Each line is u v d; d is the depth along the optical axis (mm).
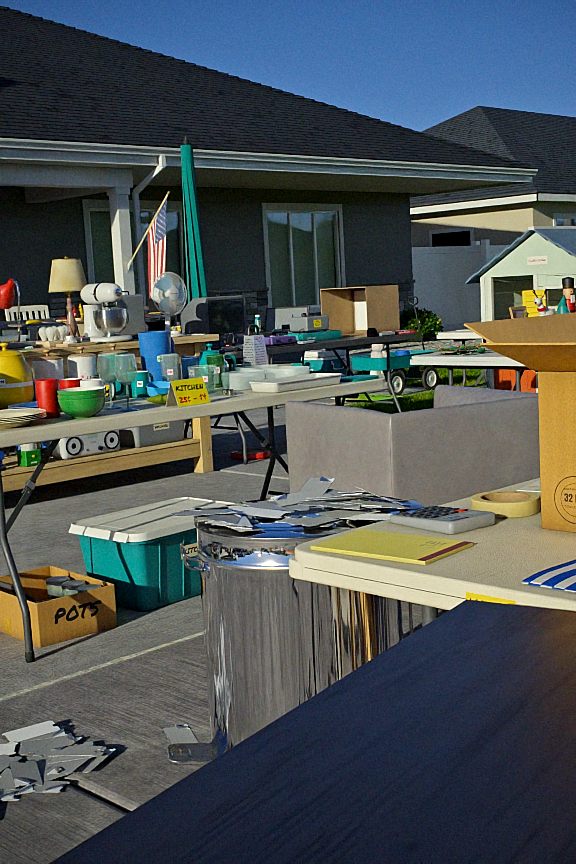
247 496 6215
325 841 746
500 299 10264
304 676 2345
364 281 20989
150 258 14260
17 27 18692
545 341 1818
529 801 787
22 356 4070
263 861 725
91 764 2727
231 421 9823
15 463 6426
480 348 5804
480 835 743
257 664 2365
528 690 998
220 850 742
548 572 1435
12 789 2607
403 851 728
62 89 15664
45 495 6596
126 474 7212
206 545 2426
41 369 4190
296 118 18326
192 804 811
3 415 3635
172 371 4399
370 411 3556
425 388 11528
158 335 4508
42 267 16213
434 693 1003
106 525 4160
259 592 2338
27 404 3979
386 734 918
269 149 15868
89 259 16735
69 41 18846
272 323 11456
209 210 18297
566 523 1687
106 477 7135
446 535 1709
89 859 739
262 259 19178
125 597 4091
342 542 1673
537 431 3715
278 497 2631
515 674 1040
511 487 2067
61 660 3561
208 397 3953
